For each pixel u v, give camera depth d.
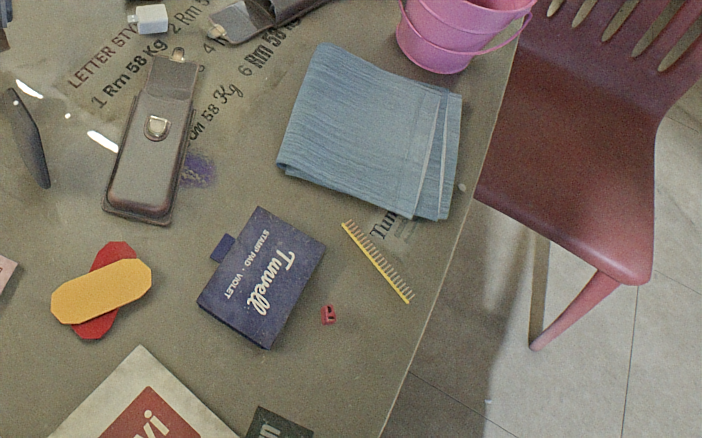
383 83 0.656
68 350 0.476
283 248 0.521
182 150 0.600
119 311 0.500
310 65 0.673
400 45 0.707
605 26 1.095
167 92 0.662
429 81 0.675
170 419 0.430
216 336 0.483
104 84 0.679
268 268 0.508
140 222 0.561
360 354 0.466
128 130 0.606
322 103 0.632
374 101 0.640
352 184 0.570
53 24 0.745
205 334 0.485
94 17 0.753
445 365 1.140
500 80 0.672
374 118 0.624
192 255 0.537
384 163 0.585
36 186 0.589
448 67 0.666
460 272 1.287
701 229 1.310
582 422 1.032
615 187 0.984
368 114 0.628
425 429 1.053
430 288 0.503
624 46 1.082
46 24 0.745
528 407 1.063
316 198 0.575
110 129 0.637
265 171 0.598
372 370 0.455
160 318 0.496
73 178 0.595
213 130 0.634
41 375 0.461
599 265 0.912
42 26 0.743
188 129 0.625
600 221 0.938
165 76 0.677
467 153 0.604
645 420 1.023
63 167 0.604
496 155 1.049
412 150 0.594
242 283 0.499
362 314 0.491
